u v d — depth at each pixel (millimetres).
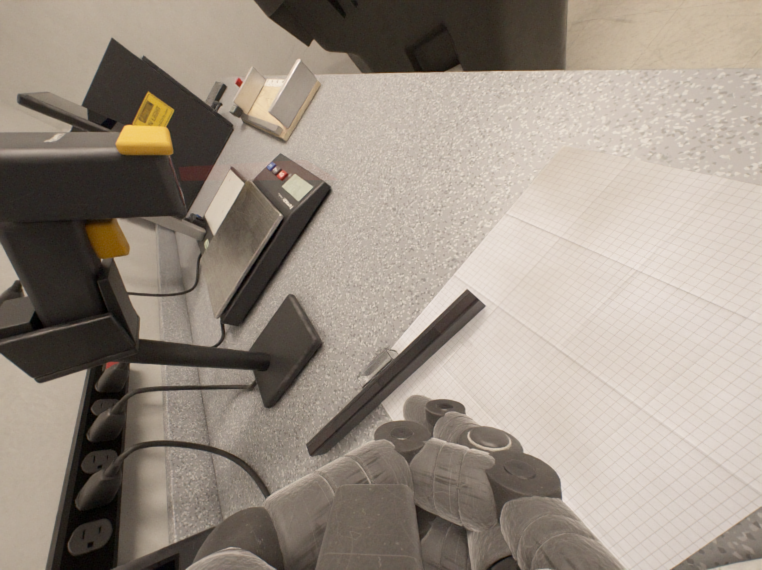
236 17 1394
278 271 469
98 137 176
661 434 152
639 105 207
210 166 969
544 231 222
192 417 460
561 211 218
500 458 87
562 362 189
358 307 326
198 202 956
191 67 1402
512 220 241
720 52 871
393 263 313
